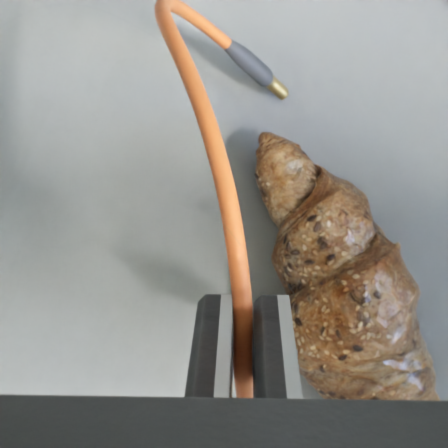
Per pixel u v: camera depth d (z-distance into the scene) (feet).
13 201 1.105
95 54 1.049
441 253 1.032
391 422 0.376
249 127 1.037
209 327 0.542
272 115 1.030
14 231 1.113
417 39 0.986
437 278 1.039
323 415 0.381
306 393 1.096
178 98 1.044
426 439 0.364
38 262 1.117
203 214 1.069
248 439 0.365
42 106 1.073
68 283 1.117
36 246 1.113
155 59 1.038
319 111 1.020
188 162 1.058
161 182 1.069
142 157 1.066
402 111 1.005
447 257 1.032
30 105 1.075
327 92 1.014
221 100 1.036
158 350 1.116
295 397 0.453
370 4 0.986
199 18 0.866
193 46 1.028
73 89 1.062
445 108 0.997
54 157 1.084
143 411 0.385
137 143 1.063
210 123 0.598
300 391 0.459
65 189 1.091
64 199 1.094
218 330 0.537
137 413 0.383
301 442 0.363
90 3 1.037
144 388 1.130
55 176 1.089
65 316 1.127
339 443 0.362
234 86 1.030
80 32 1.046
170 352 1.114
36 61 1.062
